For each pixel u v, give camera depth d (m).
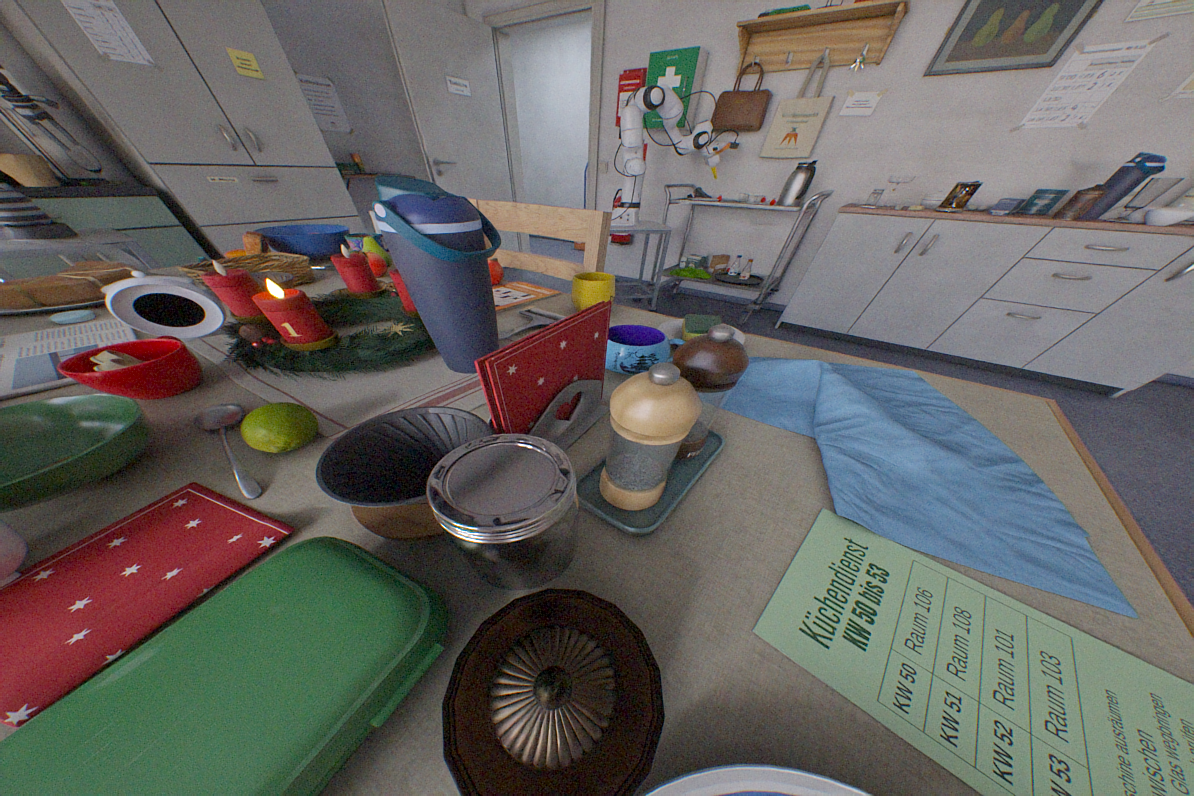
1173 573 0.917
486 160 2.790
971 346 1.805
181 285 0.498
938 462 0.337
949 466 0.337
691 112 2.066
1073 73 1.392
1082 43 1.343
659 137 2.292
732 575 0.248
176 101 1.460
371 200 2.556
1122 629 0.225
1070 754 0.174
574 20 2.197
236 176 1.697
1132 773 0.169
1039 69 1.425
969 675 0.201
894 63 1.605
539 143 4.169
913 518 0.292
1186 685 0.199
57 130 1.359
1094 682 0.199
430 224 0.314
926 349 1.920
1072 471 0.347
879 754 0.173
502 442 0.194
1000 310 1.656
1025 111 1.506
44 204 1.349
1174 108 1.331
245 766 0.128
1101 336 1.537
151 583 0.229
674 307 2.622
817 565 0.255
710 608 0.229
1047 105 1.469
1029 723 0.183
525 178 4.582
